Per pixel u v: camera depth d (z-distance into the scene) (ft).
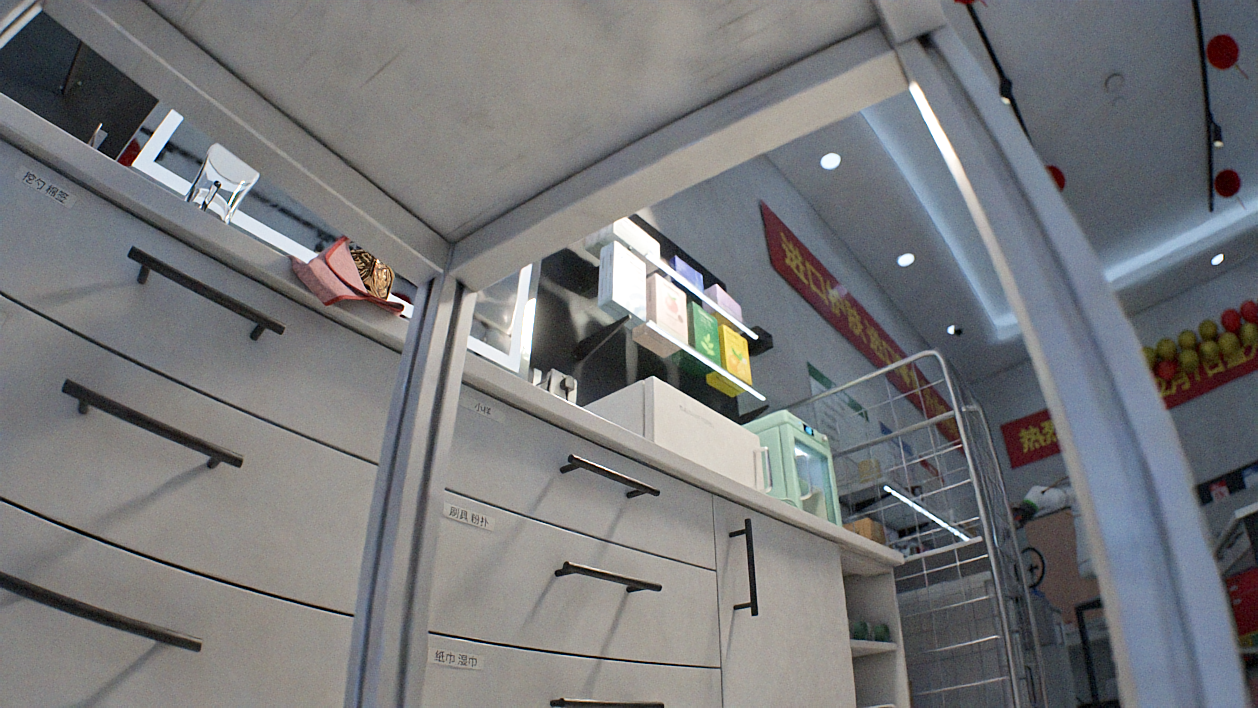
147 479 1.387
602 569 2.620
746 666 3.093
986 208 0.883
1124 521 0.585
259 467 1.677
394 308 2.197
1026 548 13.790
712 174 1.473
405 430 1.490
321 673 1.557
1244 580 10.910
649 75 1.376
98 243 1.461
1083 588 15.140
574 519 2.618
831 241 14.057
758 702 3.044
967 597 6.697
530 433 2.623
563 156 1.574
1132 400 0.638
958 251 16.118
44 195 1.340
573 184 1.594
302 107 1.387
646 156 1.469
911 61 1.120
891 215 14.158
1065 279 0.780
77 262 1.391
